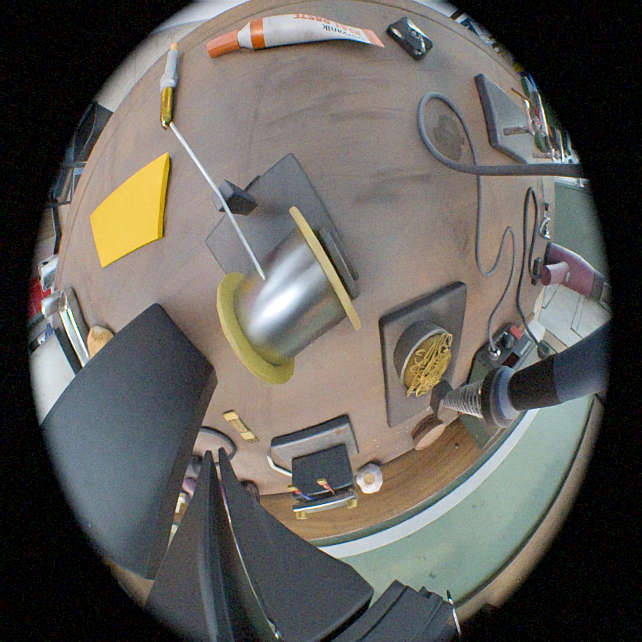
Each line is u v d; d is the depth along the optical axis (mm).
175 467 64
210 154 73
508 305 168
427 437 222
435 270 130
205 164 76
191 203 84
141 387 67
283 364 80
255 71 51
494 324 177
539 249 131
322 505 141
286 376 77
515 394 55
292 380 157
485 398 79
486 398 78
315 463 184
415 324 129
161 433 67
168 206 80
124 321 104
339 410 185
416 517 183
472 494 162
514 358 137
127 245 74
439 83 54
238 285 69
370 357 158
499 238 120
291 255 57
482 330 175
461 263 129
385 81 61
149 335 87
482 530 101
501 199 99
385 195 101
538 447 109
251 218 92
